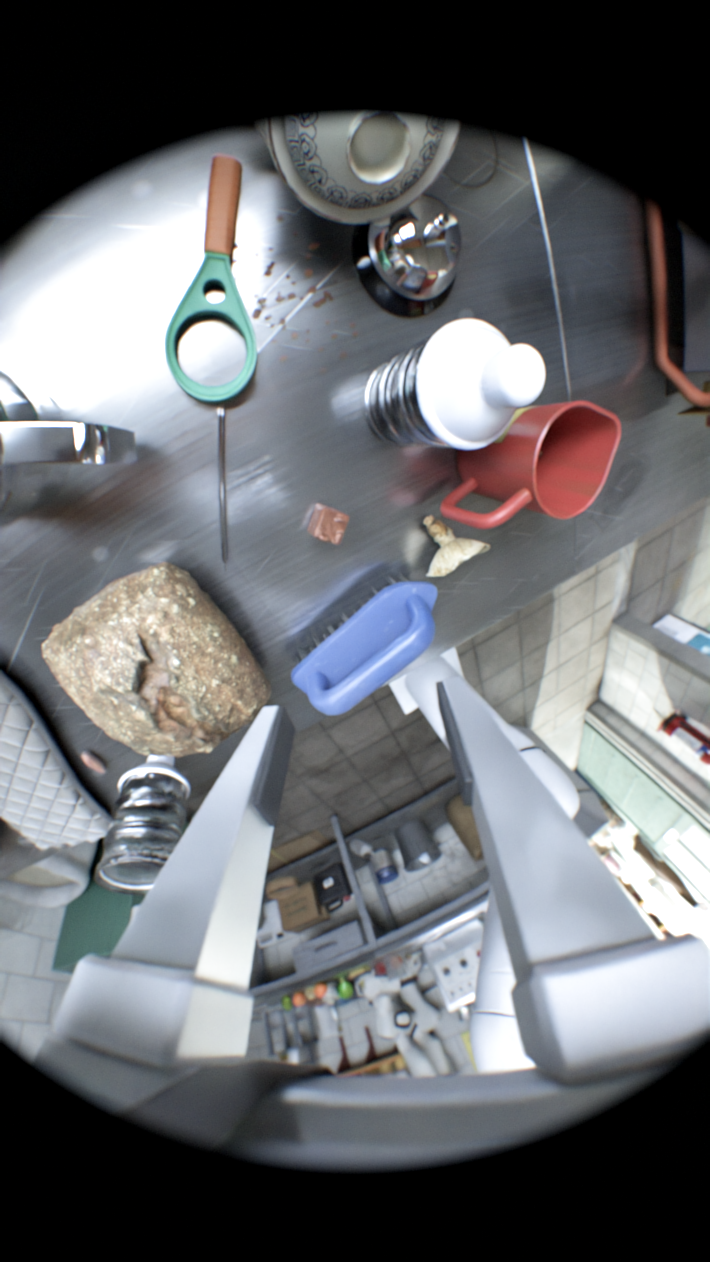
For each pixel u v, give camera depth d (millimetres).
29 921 953
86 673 197
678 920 2521
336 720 1644
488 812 54
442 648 390
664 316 237
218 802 68
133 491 213
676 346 261
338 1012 1625
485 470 242
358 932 1518
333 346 205
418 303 195
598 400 284
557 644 1930
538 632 1806
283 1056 1309
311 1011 1657
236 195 133
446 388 149
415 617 270
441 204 143
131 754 328
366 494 270
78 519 209
